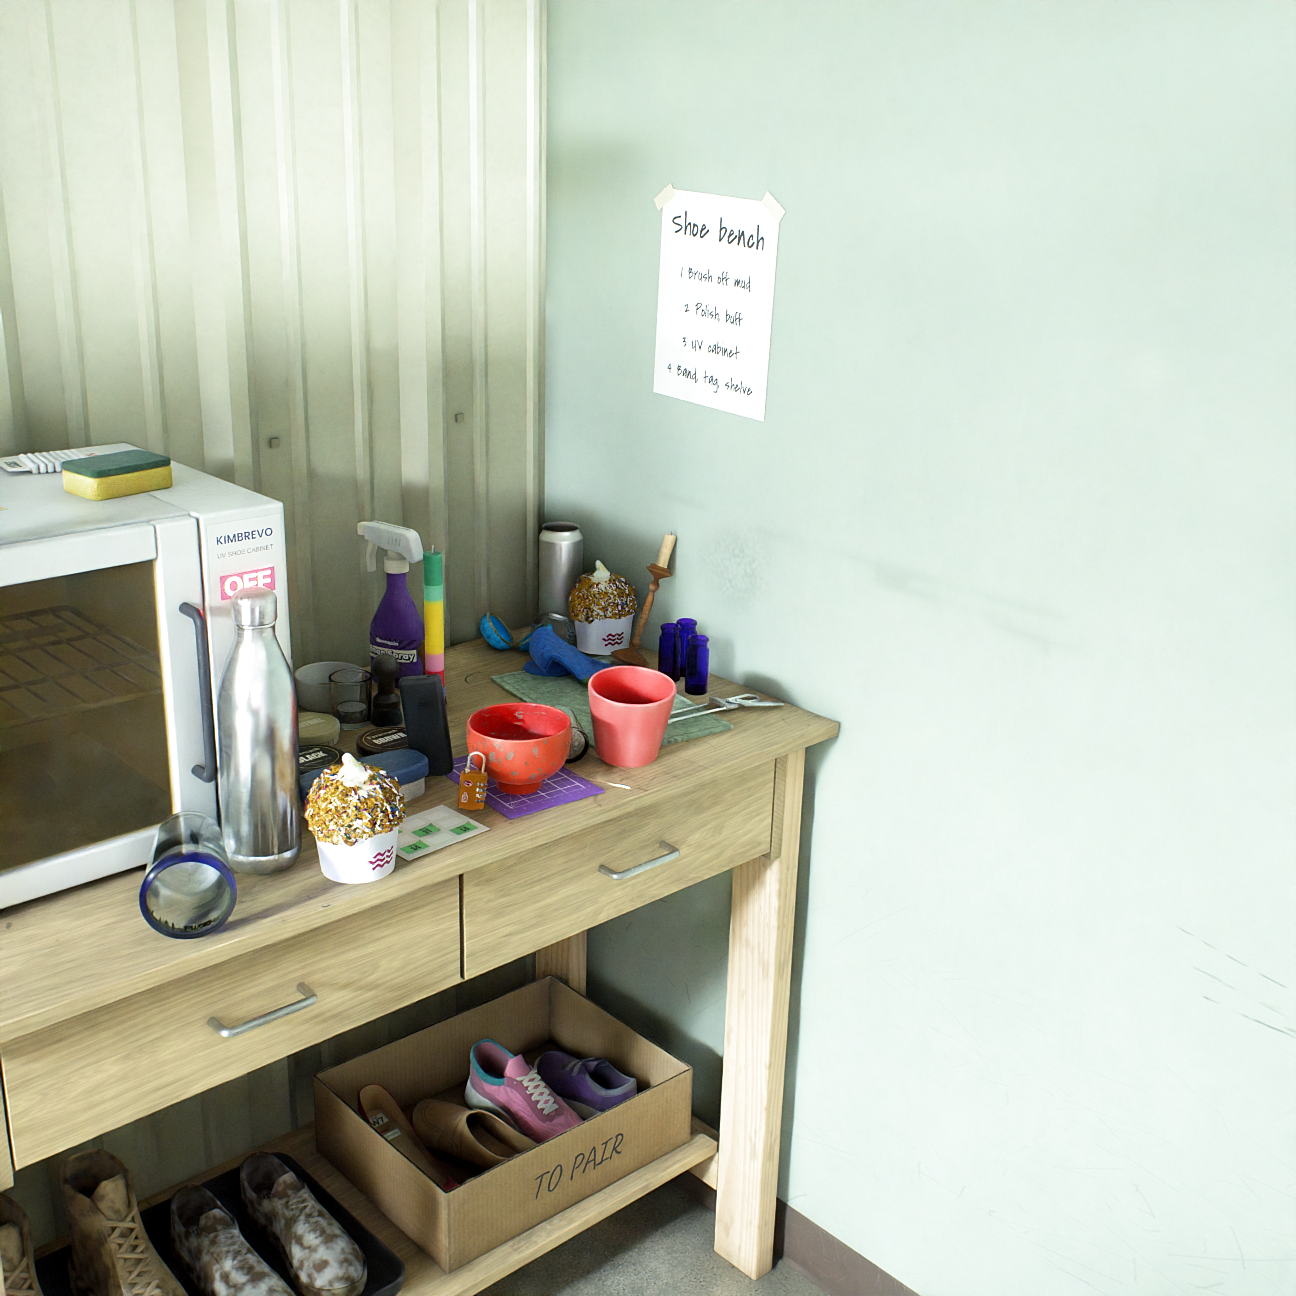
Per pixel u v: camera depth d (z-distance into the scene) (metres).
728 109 2.002
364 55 2.041
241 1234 2.026
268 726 1.563
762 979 2.193
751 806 2.042
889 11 1.791
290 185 2.013
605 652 2.288
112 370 1.920
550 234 2.309
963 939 1.997
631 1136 2.243
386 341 2.177
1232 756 1.665
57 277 1.843
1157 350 1.633
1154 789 1.744
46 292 1.841
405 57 2.067
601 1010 2.441
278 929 1.533
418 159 2.108
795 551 2.075
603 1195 2.222
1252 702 1.635
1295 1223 1.725
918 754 1.989
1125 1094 1.860
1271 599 1.596
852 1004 2.172
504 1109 2.343
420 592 2.311
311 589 2.195
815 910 2.188
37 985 1.416
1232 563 1.620
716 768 1.926
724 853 2.029
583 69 2.185
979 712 1.903
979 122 1.734
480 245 2.238
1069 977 1.885
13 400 1.824
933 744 1.968
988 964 1.975
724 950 2.352
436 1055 2.406
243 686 1.550
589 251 2.254
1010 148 1.712
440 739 1.851
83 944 1.486
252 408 2.045
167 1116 2.266
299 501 2.146
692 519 2.210
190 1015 1.525
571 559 2.326
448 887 1.714
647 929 2.482
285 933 1.540
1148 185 1.603
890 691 2.002
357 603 2.259
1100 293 1.668
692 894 2.381
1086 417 1.711
